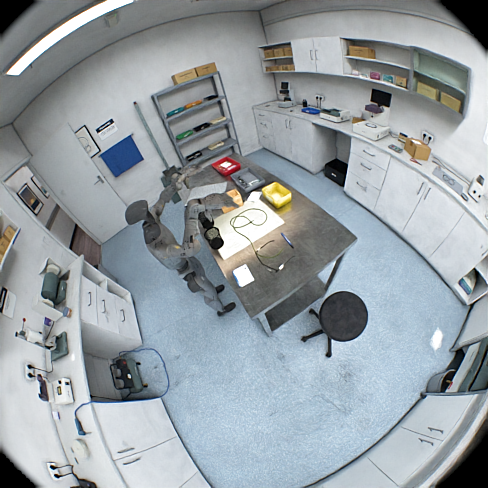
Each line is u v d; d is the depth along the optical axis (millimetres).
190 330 1672
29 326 780
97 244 2975
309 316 1499
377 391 912
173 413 1175
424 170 1007
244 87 2458
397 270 1466
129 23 802
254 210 1149
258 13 1439
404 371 908
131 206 758
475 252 685
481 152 485
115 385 1066
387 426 661
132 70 1535
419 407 553
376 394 899
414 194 1209
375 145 1344
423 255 1404
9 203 914
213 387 1299
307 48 1334
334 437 788
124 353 1616
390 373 958
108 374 1380
